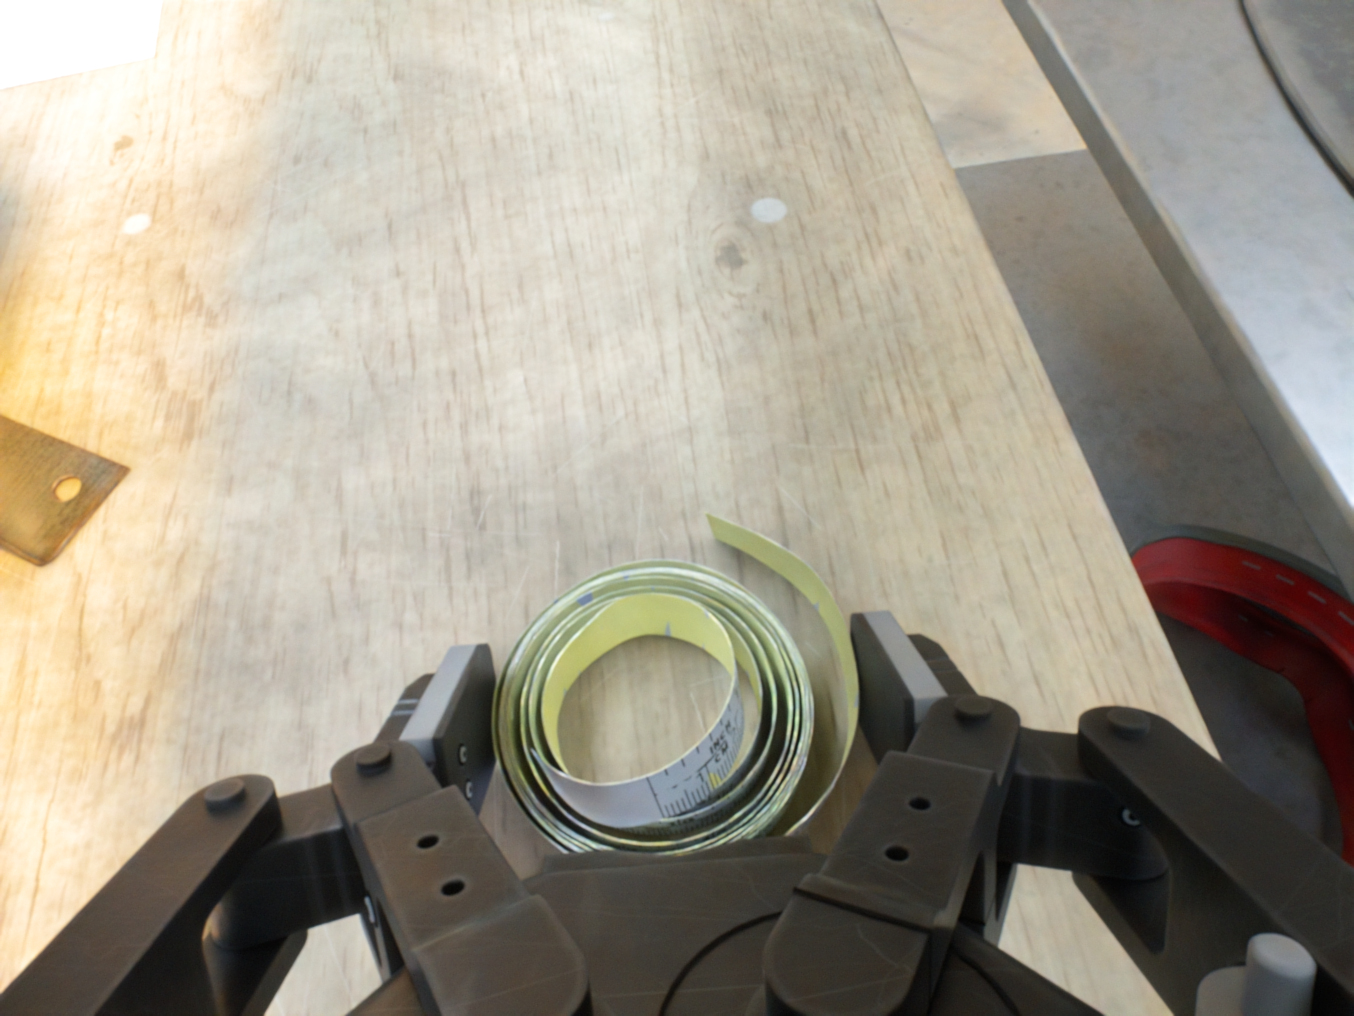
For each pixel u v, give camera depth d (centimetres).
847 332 21.8
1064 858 11.5
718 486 19.8
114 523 20.5
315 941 15.6
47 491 21.0
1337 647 33.7
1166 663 17.0
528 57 28.8
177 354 23.1
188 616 19.1
